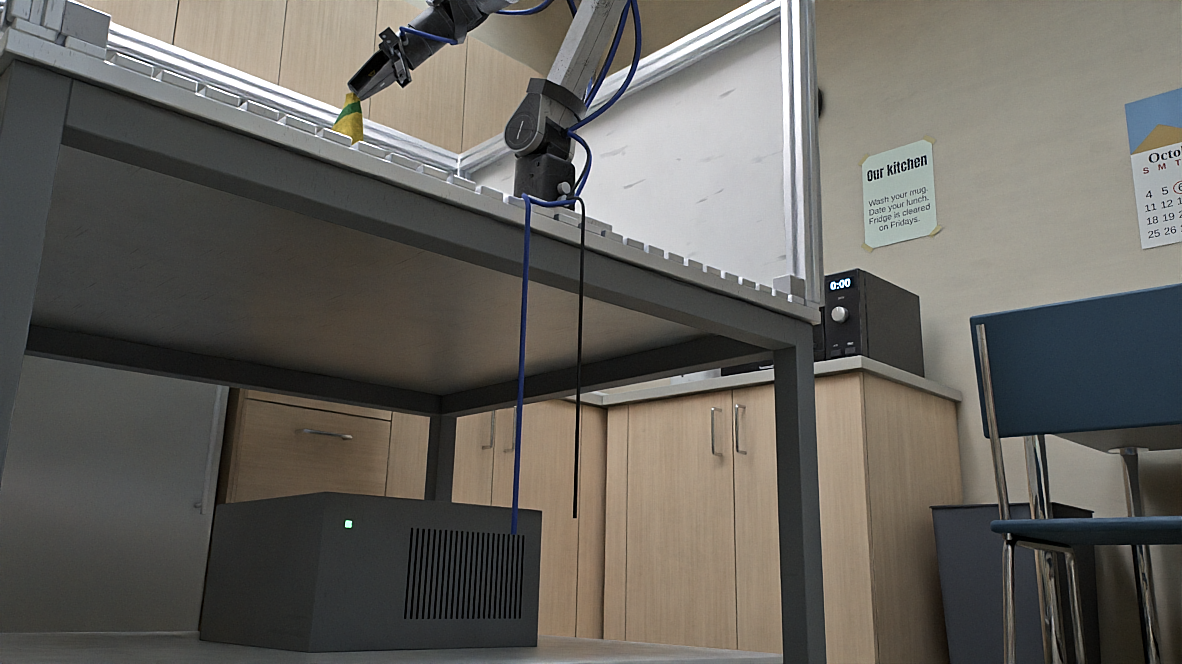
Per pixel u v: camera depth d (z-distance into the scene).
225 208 1.226
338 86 3.010
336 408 2.487
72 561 2.015
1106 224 2.750
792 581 1.541
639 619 2.901
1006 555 1.711
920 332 2.941
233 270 1.466
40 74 0.902
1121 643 2.519
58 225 1.303
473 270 1.433
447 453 2.352
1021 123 2.979
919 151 3.193
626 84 1.428
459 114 3.345
